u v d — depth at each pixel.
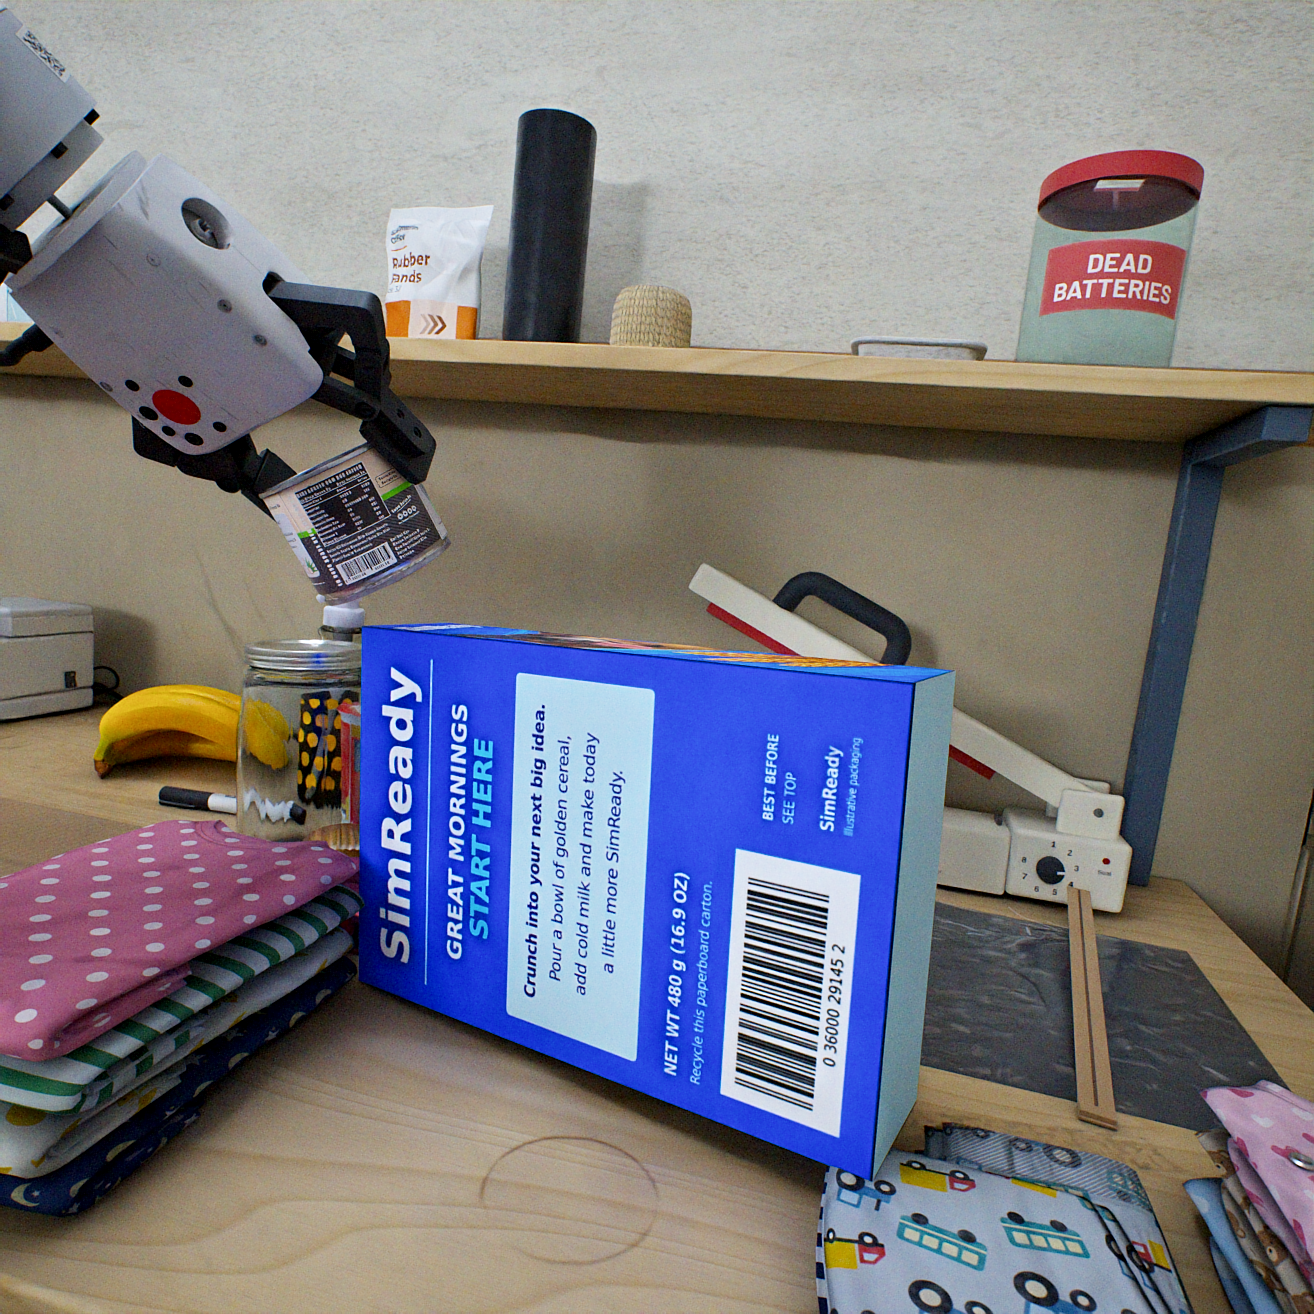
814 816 0.375
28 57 0.316
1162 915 0.785
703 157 0.949
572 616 1.044
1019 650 0.923
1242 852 0.891
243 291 0.364
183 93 1.098
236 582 1.156
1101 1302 0.323
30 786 0.831
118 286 0.355
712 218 0.954
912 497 0.934
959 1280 0.326
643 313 0.814
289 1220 0.349
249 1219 0.348
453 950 0.489
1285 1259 0.325
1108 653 0.902
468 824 0.477
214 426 0.413
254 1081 0.432
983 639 0.931
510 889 0.465
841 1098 0.378
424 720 0.488
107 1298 0.308
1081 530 0.896
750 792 0.390
